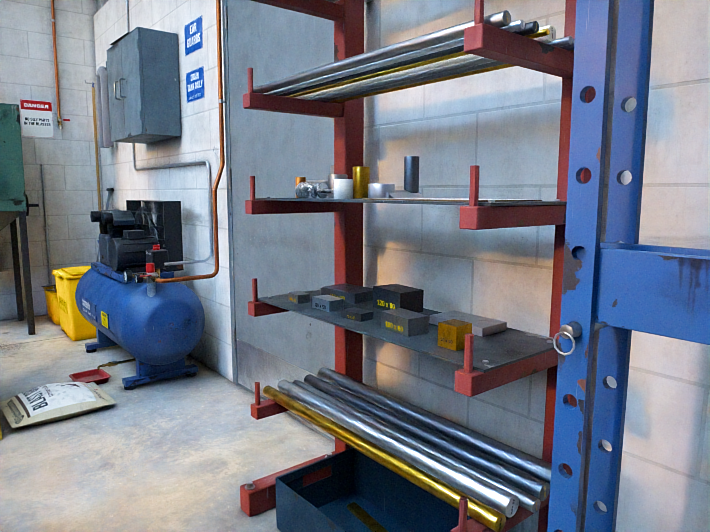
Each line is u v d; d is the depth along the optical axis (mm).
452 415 1610
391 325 1238
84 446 2079
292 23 2096
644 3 848
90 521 1601
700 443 1082
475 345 1123
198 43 2774
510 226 978
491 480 1156
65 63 4202
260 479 1698
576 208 827
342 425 1461
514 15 1333
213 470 1907
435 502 1482
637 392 1175
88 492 1758
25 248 3621
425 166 1611
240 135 2502
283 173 2237
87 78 4313
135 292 2601
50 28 4110
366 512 1631
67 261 4367
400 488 1589
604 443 1244
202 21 2718
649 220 1126
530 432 1400
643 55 856
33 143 4125
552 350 1118
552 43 1018
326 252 2044
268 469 1916
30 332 3694
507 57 940
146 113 2911
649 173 1118
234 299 2691
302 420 2281
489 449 1279
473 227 923
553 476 897
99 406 2397
